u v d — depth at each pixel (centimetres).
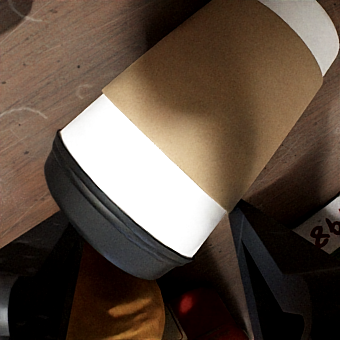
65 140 14.1
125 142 13.1
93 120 13.9
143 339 16.5
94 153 13.2
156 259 13.9
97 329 15.5
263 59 13.2
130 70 14.5
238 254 15.4
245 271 14.5
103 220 13.0
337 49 14.8
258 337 13.1
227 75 13.1
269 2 13.6
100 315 15.8
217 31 13.5
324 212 25.1
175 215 13.4
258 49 13.2
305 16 13.6
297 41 13.4
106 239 13.2
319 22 13.7
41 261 11.5
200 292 24.3
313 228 24.7
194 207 13.6
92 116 14.1
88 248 18.0
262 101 13.4
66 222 13.9
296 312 10.1
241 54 13.2
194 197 13.5
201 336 22.0
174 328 23.0
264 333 12.7
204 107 13.0
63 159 13.6
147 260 13.8
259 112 13.4
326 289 9.4
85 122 14.1
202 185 13.3
